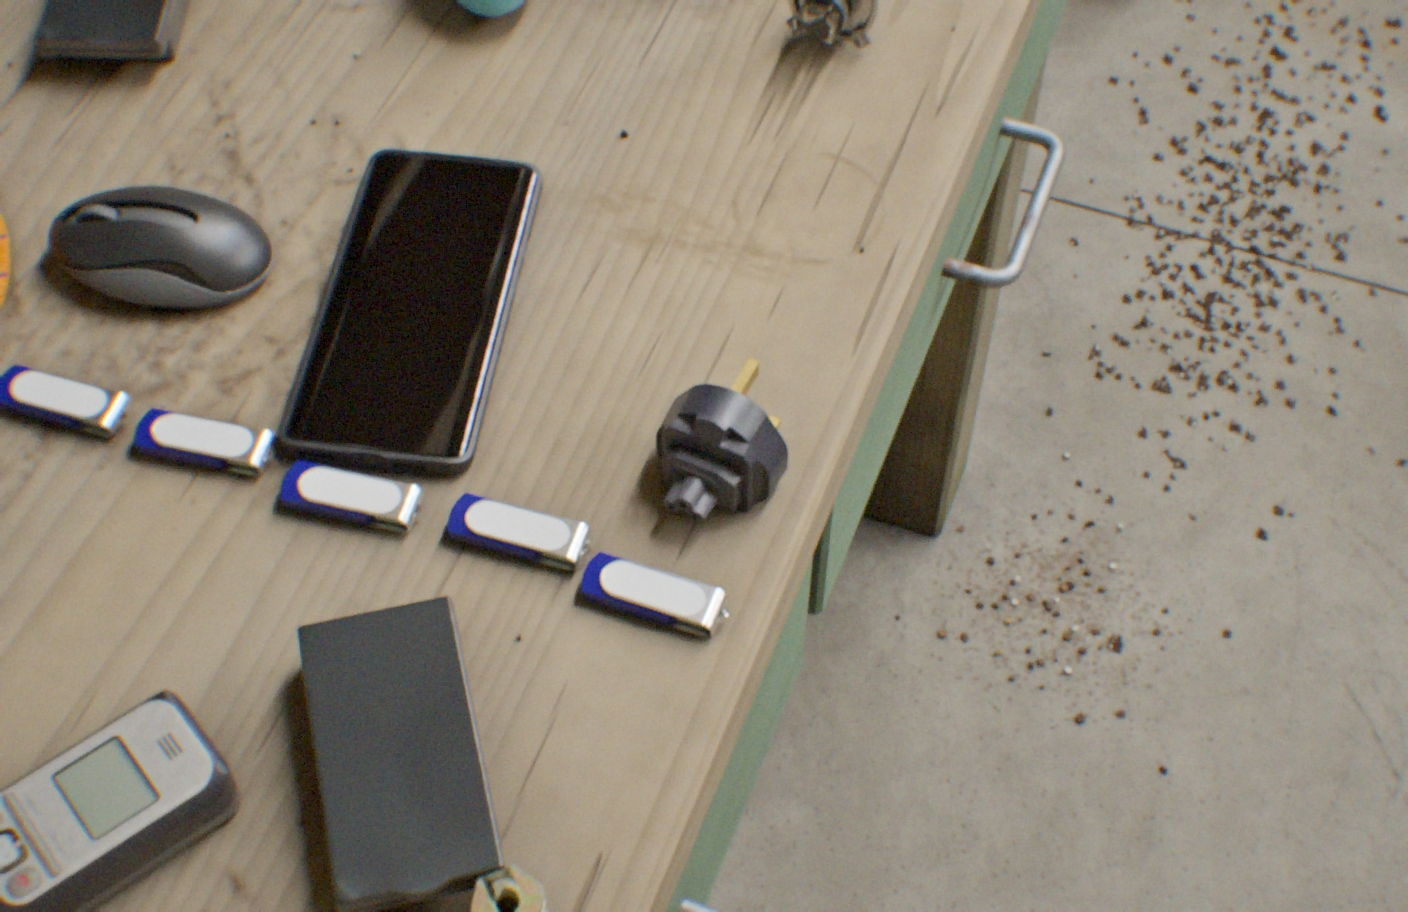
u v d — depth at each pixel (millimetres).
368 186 835
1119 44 2153
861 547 1762
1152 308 1928
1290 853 1586
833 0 867
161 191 809
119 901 654
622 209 841
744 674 709
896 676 1684
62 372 788
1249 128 2076
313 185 849
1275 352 1895
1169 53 2145
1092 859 1583
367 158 859
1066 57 2141
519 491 753
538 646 712
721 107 877
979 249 1450
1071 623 1715
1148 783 1623
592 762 685
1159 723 1656
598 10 916
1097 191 2022
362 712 668
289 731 692
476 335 785
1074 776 1627
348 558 735
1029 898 1564
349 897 628
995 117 1023
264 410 777
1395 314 1924
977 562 1753
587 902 654
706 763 688
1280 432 1838
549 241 830
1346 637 1706
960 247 1047
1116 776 1627
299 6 918
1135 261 1965
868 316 805
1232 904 1560
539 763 684
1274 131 2071
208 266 795
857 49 897
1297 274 1954
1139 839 1594
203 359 792
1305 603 1727
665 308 808
